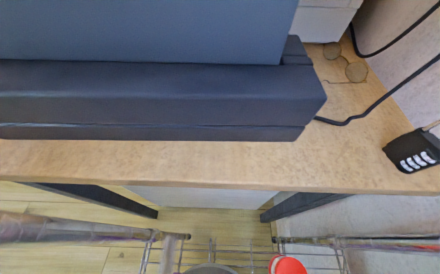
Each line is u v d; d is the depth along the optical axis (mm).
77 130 186
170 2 124
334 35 329
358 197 359
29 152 203
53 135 195
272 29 140
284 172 197
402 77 279
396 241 235
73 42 149
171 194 600
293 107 155
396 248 236
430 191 192
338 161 207
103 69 159
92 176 189
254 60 165
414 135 180
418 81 255
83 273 717
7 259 736
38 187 316
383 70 313
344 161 207
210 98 146
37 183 293
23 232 122
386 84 306
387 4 310
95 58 162
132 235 272
